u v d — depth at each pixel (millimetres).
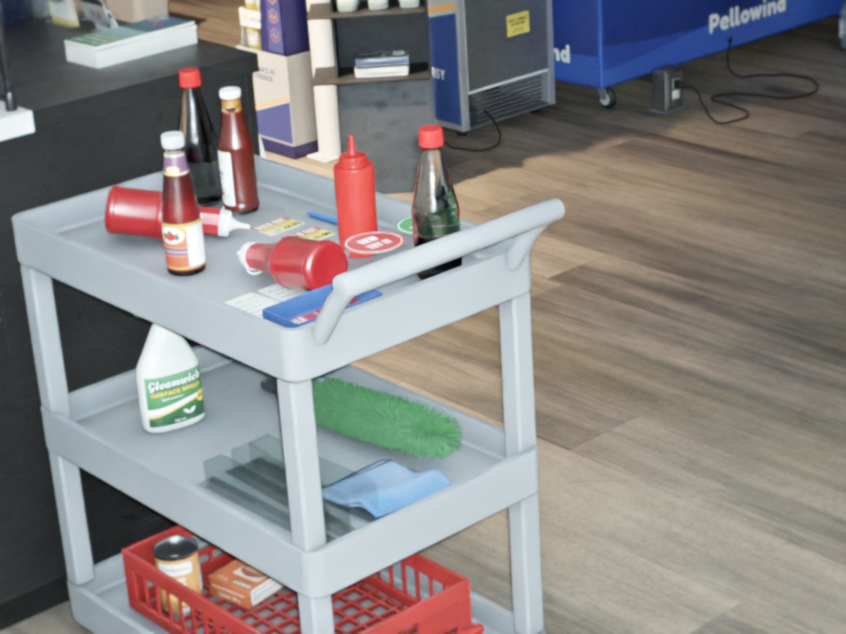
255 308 2571
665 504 3651
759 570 3394
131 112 3205
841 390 4092
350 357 2443
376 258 2733
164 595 3050
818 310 4526
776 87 6410
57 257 2785
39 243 2817
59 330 3218
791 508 3605
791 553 3444
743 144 5821
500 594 3370
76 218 2951
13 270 3126
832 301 4574
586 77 6196
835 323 4445
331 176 5767
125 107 3195
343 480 2765
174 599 3043
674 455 3846
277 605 3089
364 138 5557
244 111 3368
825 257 4859
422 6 5461
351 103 5547
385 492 2682
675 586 3359
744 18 6568
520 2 6048
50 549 3322
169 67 3293
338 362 2430
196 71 2930
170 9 8171
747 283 4720
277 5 5790
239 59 3332
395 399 2826
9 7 3687
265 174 3082
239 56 3338
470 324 4576
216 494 2768
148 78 3229
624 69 6209
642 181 5538
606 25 6096
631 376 4229
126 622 2982
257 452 2892
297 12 5829
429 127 2559
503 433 2802
